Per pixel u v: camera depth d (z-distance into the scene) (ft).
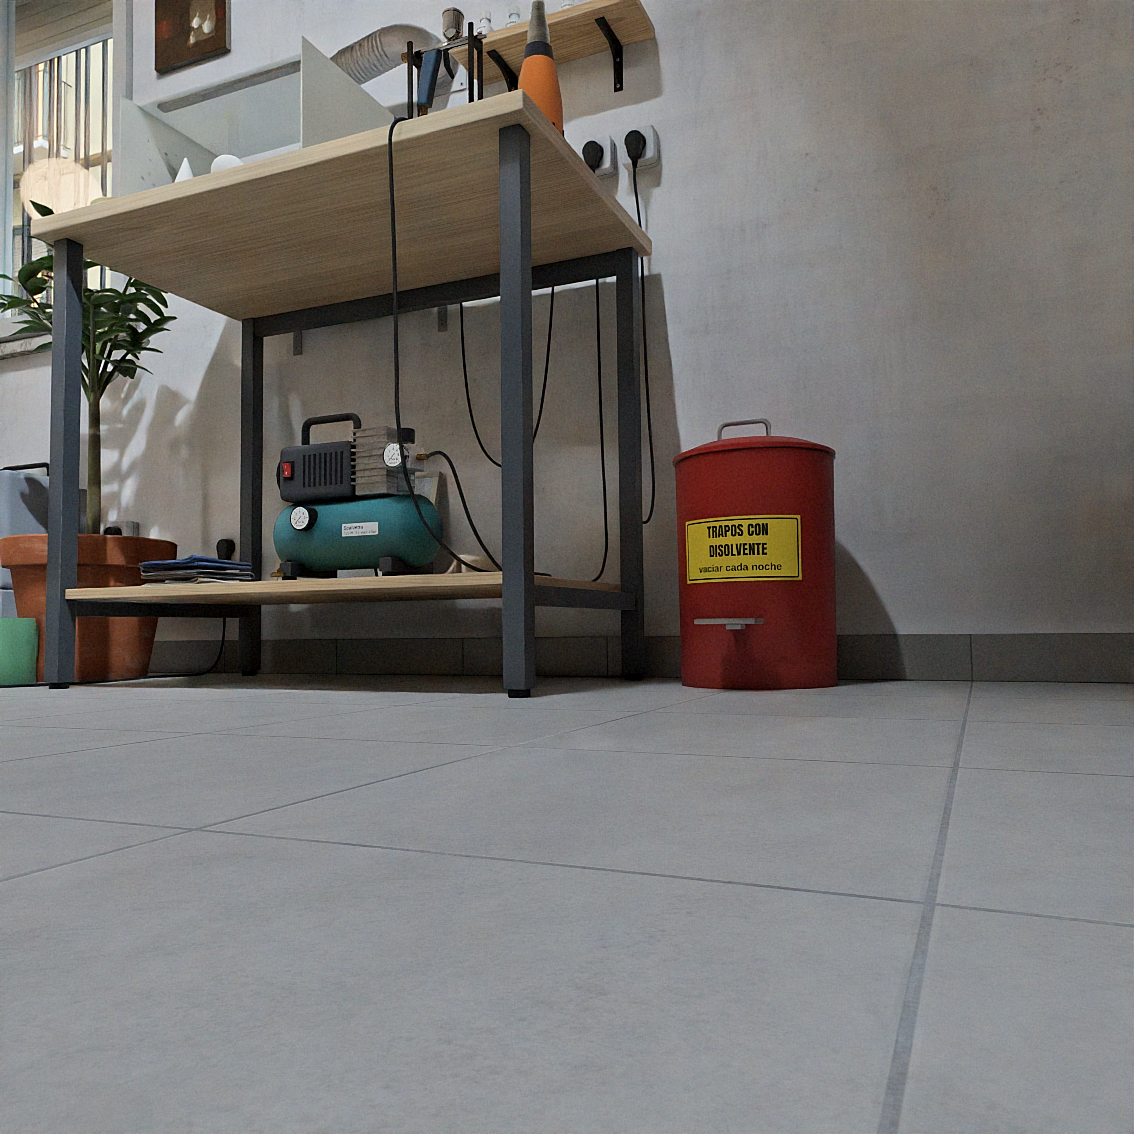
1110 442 4.963
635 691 4.588
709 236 5.930
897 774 1.933
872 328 5.490
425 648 6.594
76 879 1.184
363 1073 0.652
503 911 1.019
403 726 3.022
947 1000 0.768
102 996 0.800
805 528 4.696
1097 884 1.108
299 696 4.530
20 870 1.236
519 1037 0.705
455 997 0.783
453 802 1.669
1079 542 4.994
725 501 4.724
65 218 5.469
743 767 2.048
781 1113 0.593
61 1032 0.730
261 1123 0.589
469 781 1.899
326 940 0.932
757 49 5.873
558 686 5.068
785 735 2.648
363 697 4.399
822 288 5.622
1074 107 5.128
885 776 1.908
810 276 5.655
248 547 6.905
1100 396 4.994
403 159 4.707
